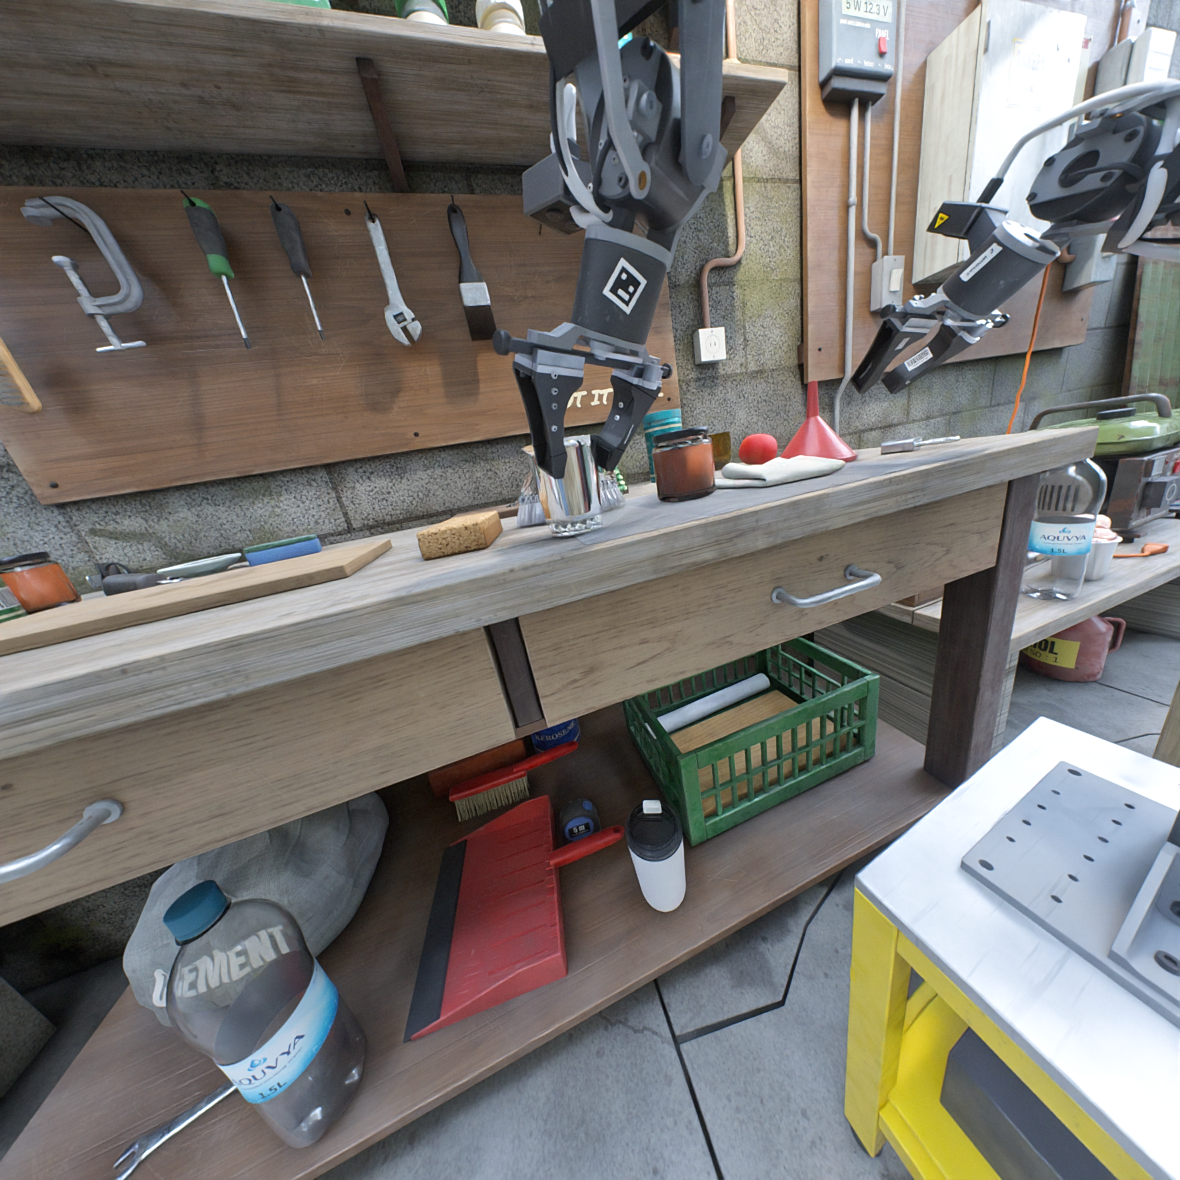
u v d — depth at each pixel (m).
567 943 0.498
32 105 0.459
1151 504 0.898
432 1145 0.481
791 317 0.918
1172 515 1.063
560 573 0.260
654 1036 0.538
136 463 0.596
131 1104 0.425
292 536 0.701
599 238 0.202
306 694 0.247
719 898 0.517
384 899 0.596
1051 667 1.054
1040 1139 0.296
